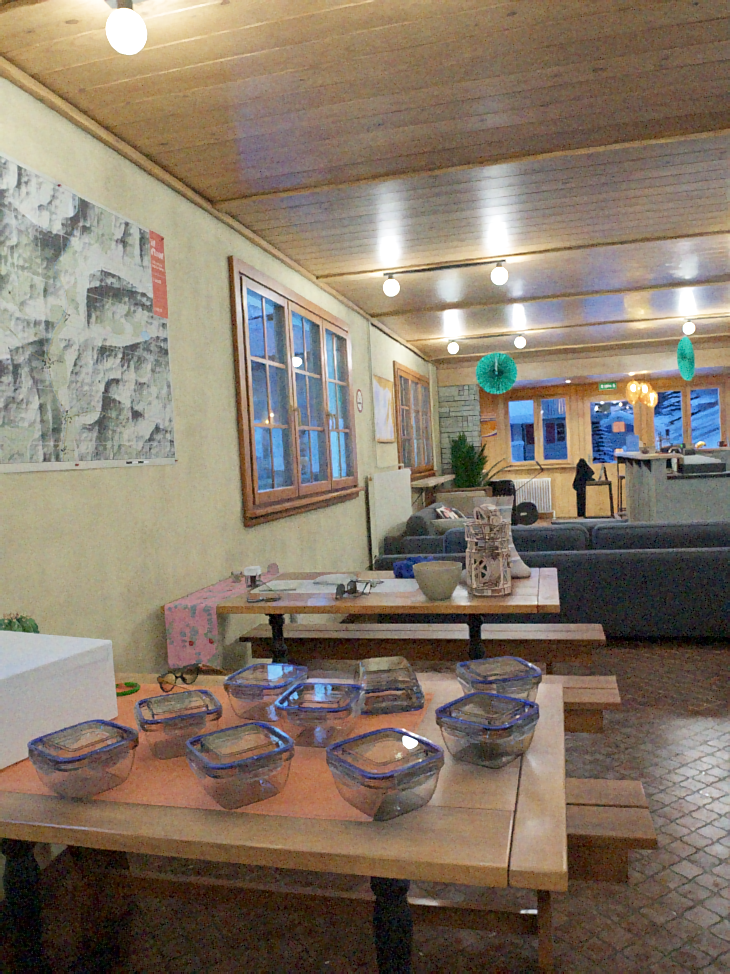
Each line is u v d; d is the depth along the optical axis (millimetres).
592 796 1720
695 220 4149
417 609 2602
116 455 2690
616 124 2839
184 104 2494
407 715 1505
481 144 2970
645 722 3321
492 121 2760
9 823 1129
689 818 2446
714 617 4424
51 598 2309
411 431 8462
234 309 3727
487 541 2659
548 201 3714
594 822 1600
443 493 8671
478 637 2918
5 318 2155
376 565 4938
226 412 3632
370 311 6358
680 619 4471
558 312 6876
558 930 1915
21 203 2238
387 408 7337
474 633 2917
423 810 1100
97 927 1954
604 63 2363
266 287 4177
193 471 3272
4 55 2116
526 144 2990
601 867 1549
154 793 1202
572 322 7483
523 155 3104
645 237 4463
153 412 2953
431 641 3290
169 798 1181
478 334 7919
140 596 2809
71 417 2441
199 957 1886
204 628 2797
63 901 2160
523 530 4864
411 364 8820
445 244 4405
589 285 5758
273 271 4342
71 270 2468
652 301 6553
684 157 3199
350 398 5766
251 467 3846
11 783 1264
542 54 2292
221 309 3623
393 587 2966
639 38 2219
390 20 2068
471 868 949
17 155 2229
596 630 3258
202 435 3371
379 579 3056
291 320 4508
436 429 10251
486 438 13145
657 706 3516
